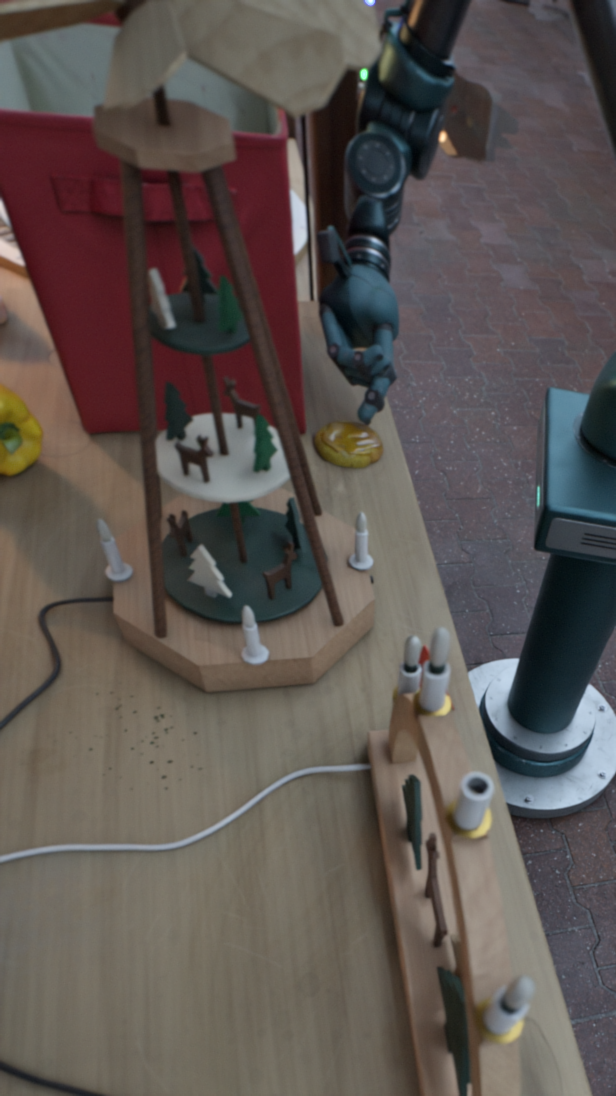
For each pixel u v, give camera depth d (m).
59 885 0.550
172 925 0.548
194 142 0.396
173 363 0.767
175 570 0.659
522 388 2.564
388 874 0.576
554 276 3.035
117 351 0.743
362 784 0.636
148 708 0.642
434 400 2.445
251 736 0.644
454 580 2.019
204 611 0.640
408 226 3.067
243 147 0.621
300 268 1.264
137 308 0.445
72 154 0.602
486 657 1.891
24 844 0.562
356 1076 0.514
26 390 0.835
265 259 0.698
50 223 0.639
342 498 0.824
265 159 0.631
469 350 2.639
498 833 0.632
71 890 0.550
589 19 0.696
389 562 0.783
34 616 0.674
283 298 0.731
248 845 0.591
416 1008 0.520
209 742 0.634
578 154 3.768
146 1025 0.510
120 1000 0.515
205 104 0.776
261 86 0.345
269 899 0.570
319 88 0.341
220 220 0.423
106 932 0.538
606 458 1.035
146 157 0.386
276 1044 0.516
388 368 0.830
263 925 0.559
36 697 0.631
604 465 1.025
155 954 0.535
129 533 0.689
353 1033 0.528
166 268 0.690
